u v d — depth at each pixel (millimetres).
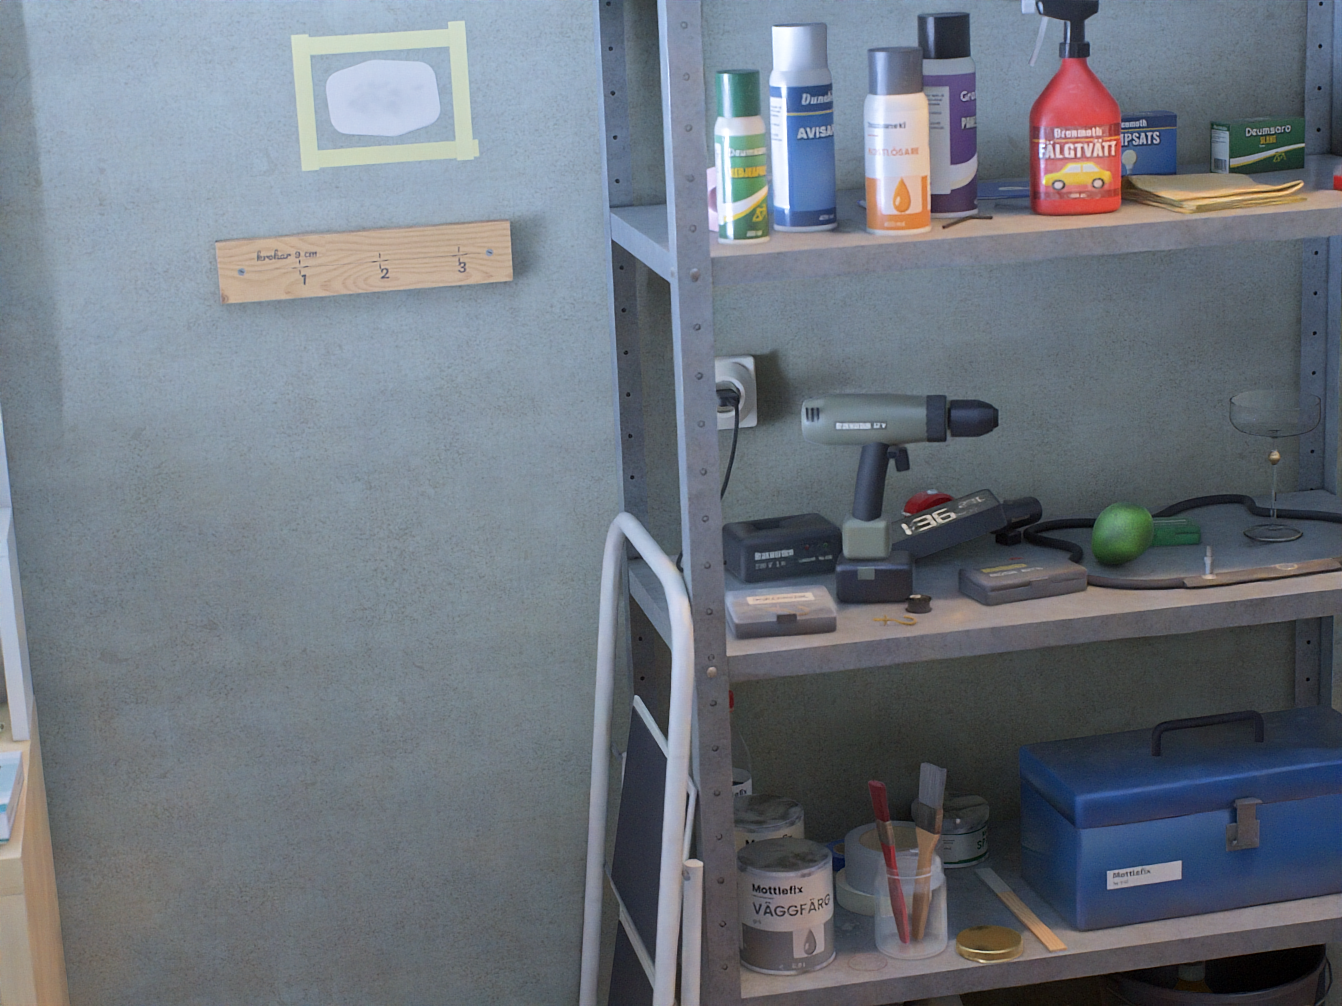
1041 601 2802
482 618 3037
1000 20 2992
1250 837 2900
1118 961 2854
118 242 2844
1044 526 3069
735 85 2588
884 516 2822
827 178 2686
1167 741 3001
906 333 3061
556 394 2990
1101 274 3094
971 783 3223
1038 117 2695
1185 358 3143
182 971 3066
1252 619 2785
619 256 2948
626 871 2971
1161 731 2948
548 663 3068
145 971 3056
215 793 3021
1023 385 3108
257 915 3068
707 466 2612
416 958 3124
